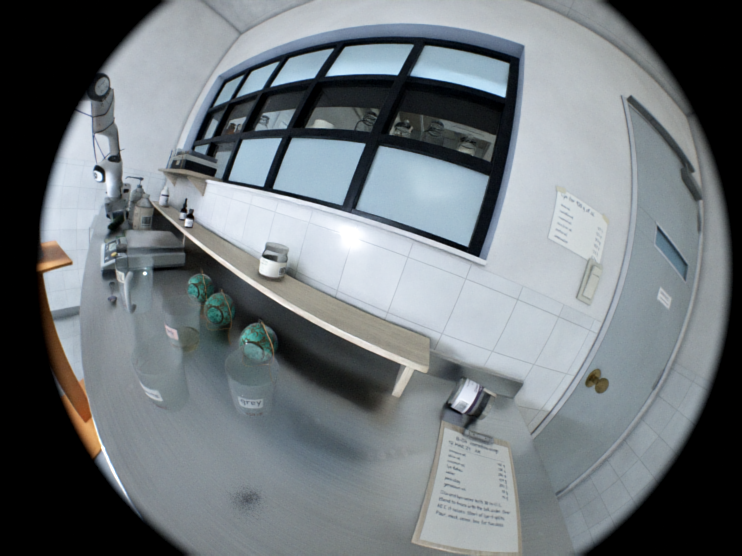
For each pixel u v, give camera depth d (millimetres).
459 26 327
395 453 207
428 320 455
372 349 334
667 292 215
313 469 148
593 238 327
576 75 247
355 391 320
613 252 309
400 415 290
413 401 335
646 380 238
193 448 92
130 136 382
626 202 275
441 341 452
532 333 393
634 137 209
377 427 250
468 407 299
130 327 150
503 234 399
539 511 81
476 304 425
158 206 628
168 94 480
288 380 283
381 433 240
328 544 60
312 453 171
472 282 424
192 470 68
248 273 416
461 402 308
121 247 190
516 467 180
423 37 425
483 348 427
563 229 353
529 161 361
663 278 224
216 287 444
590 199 320
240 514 56
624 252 295
